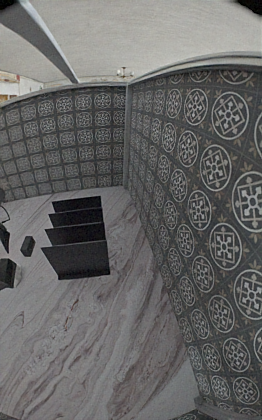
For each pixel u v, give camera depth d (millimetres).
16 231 805
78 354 410
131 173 978
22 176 919
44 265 665
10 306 494
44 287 587
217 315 288
